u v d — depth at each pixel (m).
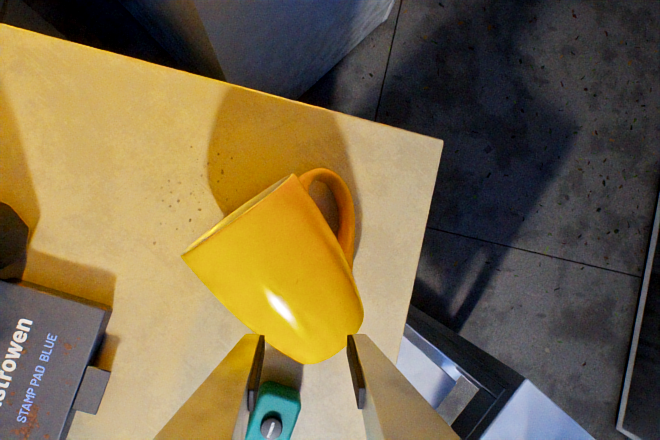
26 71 0.263
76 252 0.265
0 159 0.260
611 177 1.319
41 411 0.246
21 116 0.262
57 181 0.264
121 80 0.271
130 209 0.270
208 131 0.278
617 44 1.330
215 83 0.279
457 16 1.258
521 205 1.275
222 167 0.278
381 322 0.291
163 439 0.084
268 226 0.193
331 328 0.216
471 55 1.262
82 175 0.267
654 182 1.339
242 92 0.281
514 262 1.269
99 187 0.268
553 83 1.297
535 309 1.275
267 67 0.778
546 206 1.287
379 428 0.092
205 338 0.275
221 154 0.279
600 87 1.319
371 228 0.292
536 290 1.277
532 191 1.281
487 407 0.423
